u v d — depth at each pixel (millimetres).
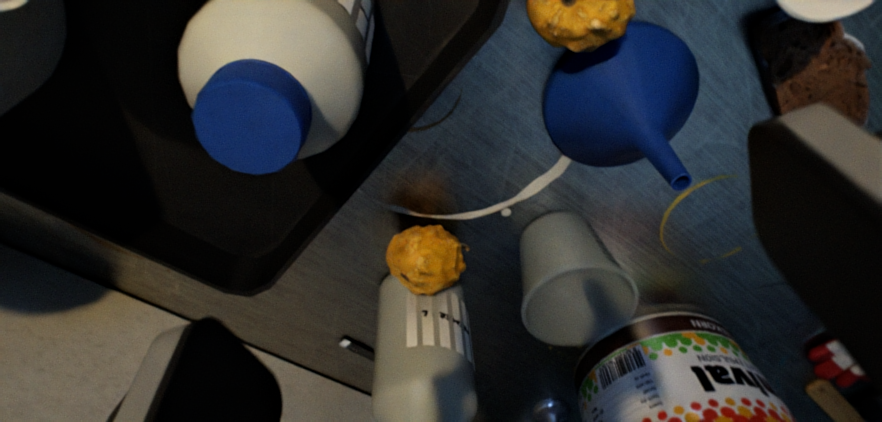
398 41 393
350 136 437
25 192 408
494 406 681
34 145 424
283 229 488
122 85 400
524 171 472
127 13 370
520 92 427
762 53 403
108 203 448
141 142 428
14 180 408
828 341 633
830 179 50
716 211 513
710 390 500
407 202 484
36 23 330
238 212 474
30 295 467
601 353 591
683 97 400
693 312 597
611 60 389
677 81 393
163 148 433
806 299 65
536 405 685
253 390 79
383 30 388
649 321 583
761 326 619
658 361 539
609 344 589
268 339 581
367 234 503
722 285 574
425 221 498
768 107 449
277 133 225
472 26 372
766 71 418
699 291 577
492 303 569
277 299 546
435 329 457
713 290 578
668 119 383
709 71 427
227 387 74
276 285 534
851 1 297
